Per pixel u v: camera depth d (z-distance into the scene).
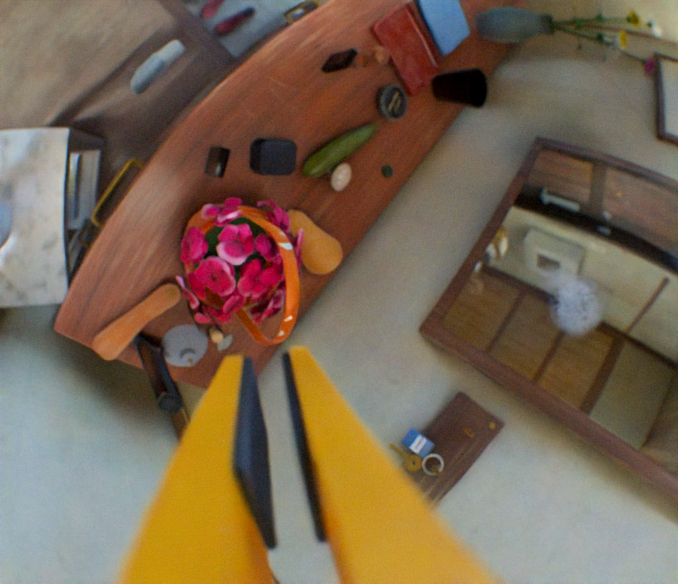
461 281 0.426
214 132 0.344
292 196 0.463
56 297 0.389
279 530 0.392
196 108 0.315
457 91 0.487
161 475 0.468
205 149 0.347
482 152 0.538
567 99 0.468
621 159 0.336
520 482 0.270
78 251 0.527
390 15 0.395
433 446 0.329
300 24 0.331
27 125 0.557
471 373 0.374
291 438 0.473
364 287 0.543
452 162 0.569
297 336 0.575
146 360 0.342
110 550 0.234
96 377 0.557
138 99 0.810
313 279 0.563
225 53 0.920
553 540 0.206
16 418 0.274
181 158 0.333
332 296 0.575
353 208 0.551
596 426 0.237
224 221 0.285
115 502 0.325
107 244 0.312
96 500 0.297
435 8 0.419
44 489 0.228
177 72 0.850
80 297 0.308
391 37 0.421
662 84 0.300
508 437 0.307
